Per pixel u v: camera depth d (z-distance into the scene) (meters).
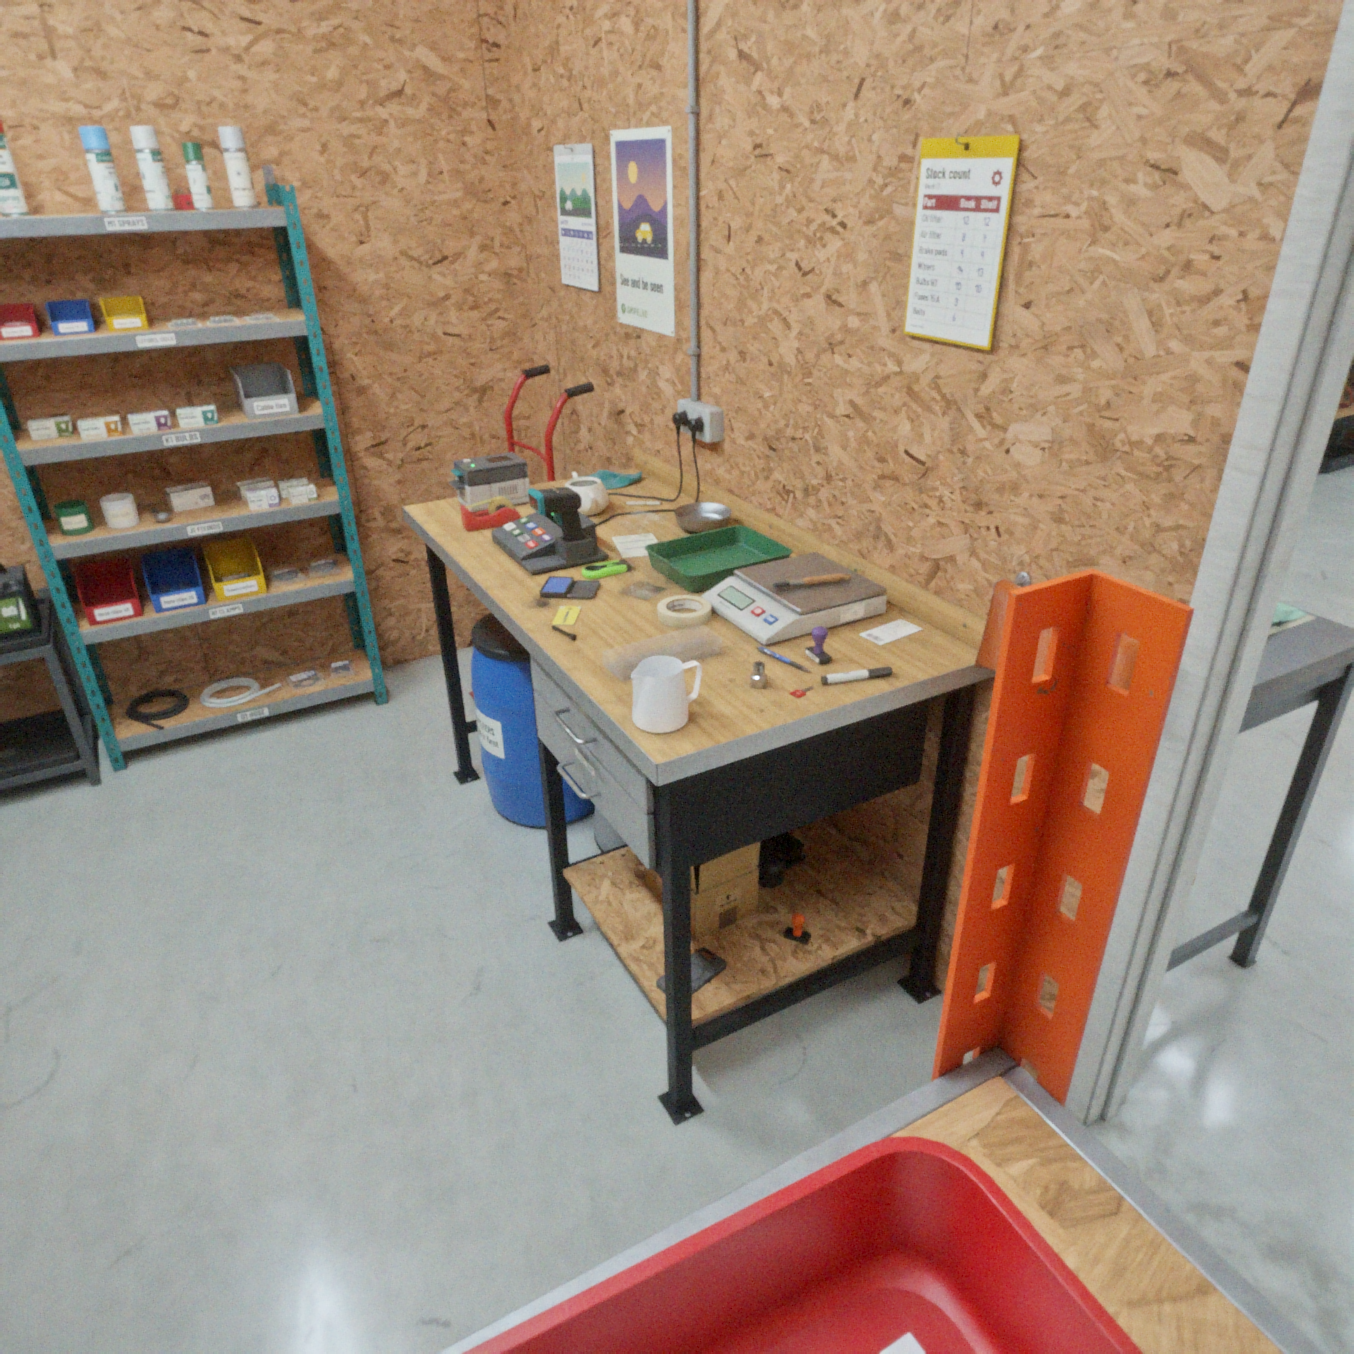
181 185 2.856
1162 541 1.486
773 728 1.622
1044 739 0.343
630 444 3.043
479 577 2.230
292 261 3.044
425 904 2.578
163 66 2.724
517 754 2.720
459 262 3.323
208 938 2.475
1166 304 1.388
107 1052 2.159
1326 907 2.519
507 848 2.784
